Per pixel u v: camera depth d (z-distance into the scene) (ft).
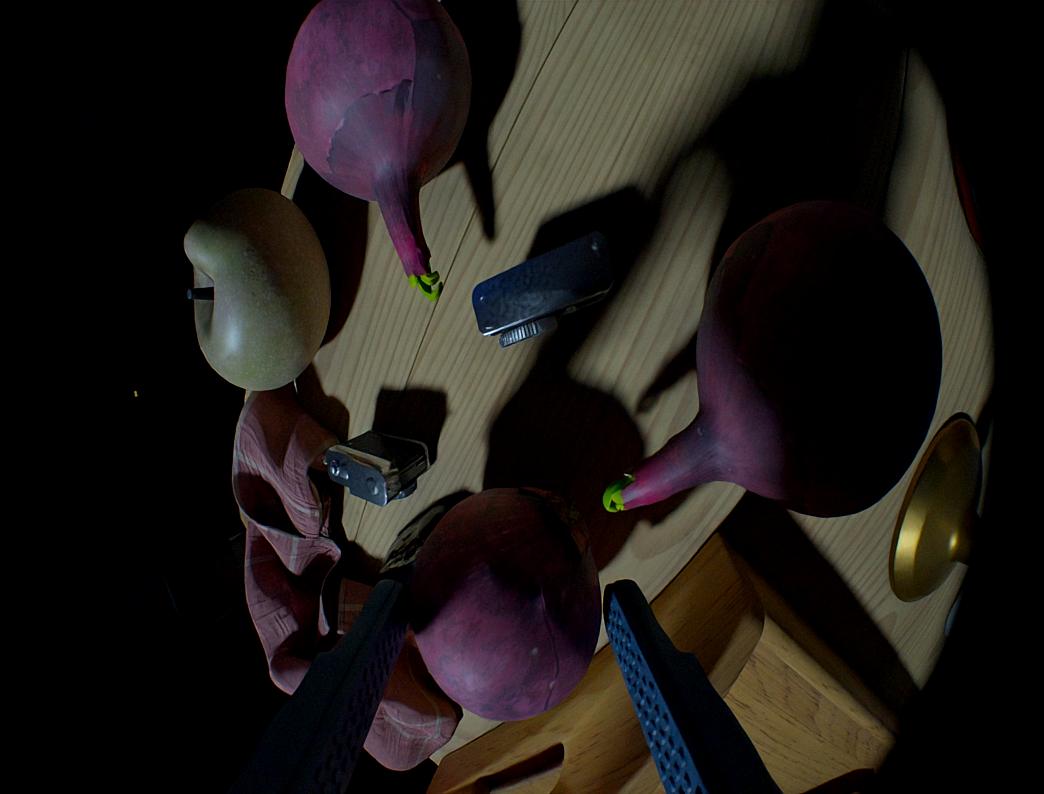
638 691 0.199
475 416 0.445
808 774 0.265
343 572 0.625
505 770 0.397
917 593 0.181
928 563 0.167
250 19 4.252
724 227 0.303
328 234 0.508
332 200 0.497
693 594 0.314
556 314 0.342
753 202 0.286
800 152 0.251
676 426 0.352
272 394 0.512
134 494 6.276
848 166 0.224
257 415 0.464
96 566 2.131
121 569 2.321
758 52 0.246
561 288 0.266
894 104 0.165
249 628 3.198
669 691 0.164
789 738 0.289
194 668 2.516
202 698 2.317
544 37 0.339
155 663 2.226
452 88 0.274
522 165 0.376
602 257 0.252
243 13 4.395
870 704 0.174
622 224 0.345
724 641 0.227
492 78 0.371
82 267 5.994
